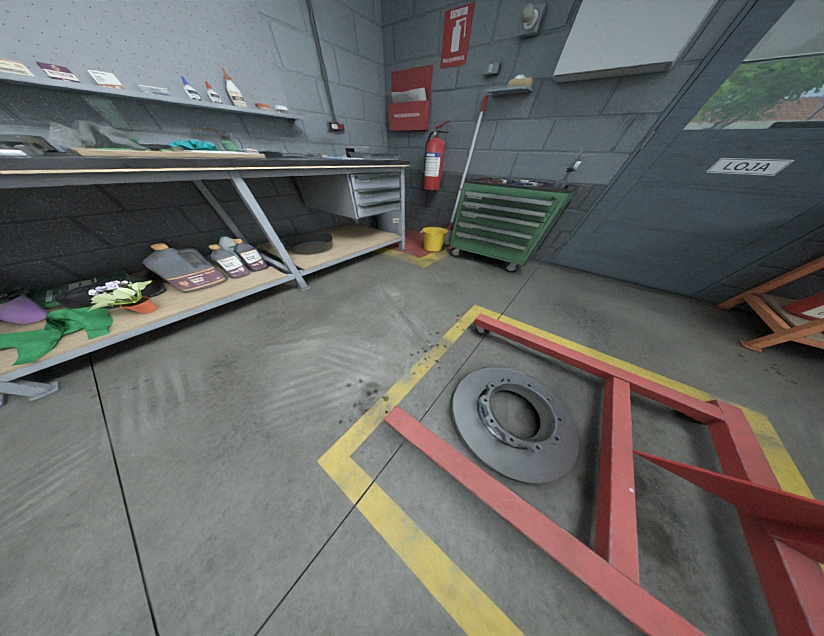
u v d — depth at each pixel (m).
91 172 0.576
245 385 0.804
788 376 0.926
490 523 0.523
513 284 1.515
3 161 0.470
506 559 0.477
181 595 0.425
